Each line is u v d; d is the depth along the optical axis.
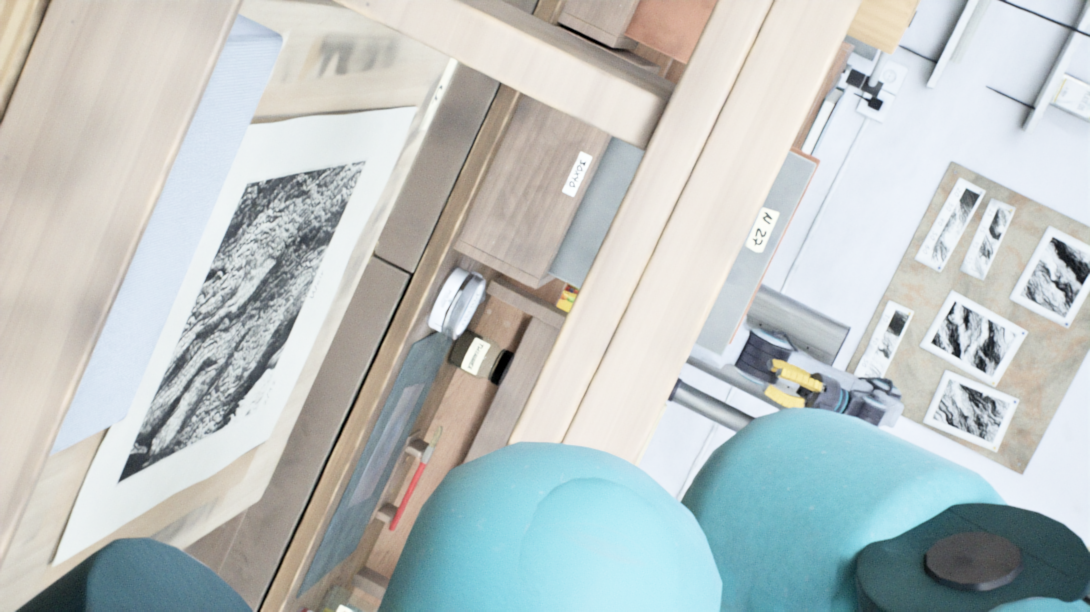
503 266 2.727
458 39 0.787
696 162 0.764
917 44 5.724
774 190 2.705
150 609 0.101
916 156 5.761
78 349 0.823
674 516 0.127
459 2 0.786
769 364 4.200
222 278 1.182
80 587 0.098
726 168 0.760
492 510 0.123
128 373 0.931
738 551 0.153
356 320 2.752
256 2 1.013
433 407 3.248
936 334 5.791
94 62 0.807
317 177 1.278
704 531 0.156
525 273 2.722
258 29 0.900
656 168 0.765
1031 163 5.703
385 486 3.151
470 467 0.129
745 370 4.318
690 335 0.770
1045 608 0.134
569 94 0.781
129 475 1.192
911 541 0.145
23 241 0.822
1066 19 5.640
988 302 5.756
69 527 1.125
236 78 0.878
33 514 1.063
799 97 0.752
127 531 1.255
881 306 5.815
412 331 2.746
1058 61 5.556
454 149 2.699
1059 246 5.698
